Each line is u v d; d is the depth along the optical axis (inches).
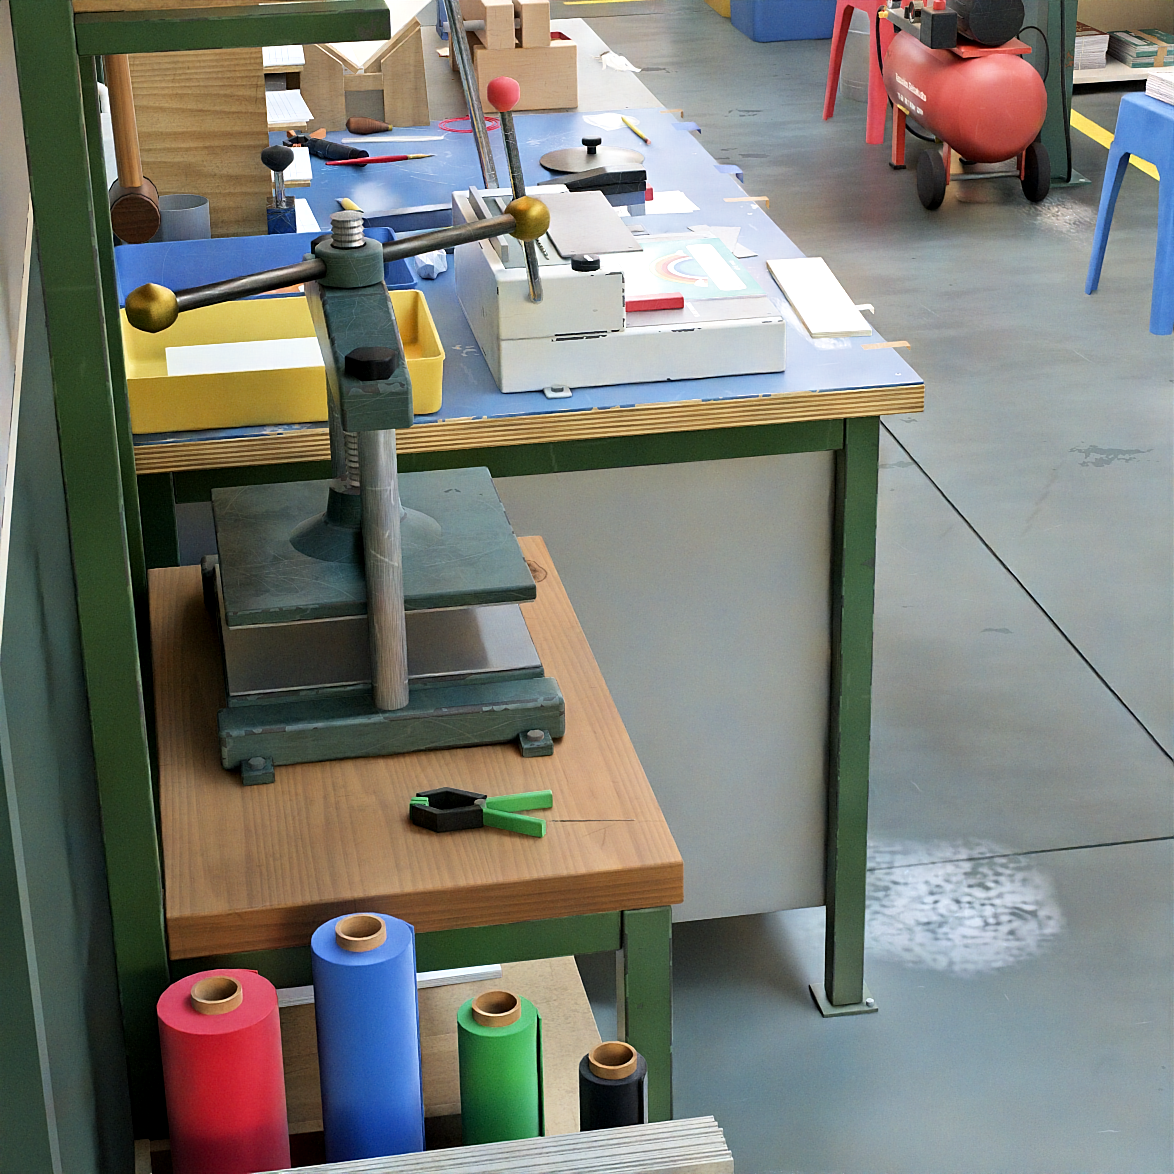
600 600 112.65
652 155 145.77
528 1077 75.97
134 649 72.55
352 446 88.79
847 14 288.30
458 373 110.41
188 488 105.63
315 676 86.92
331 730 84.76
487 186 120.17
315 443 104.39
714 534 112.38
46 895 63.00
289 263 122.65
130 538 98.73
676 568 112.70
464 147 148.38
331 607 85.13
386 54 151.92
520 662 87.65
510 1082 75.62
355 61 153.51
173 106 125.82
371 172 143.32
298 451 104.39
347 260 85.38
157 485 105.12
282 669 87.49
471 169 143.55
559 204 115.86
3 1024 49.11
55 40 65.44
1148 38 306.03
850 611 113.36
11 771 48.84
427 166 144.37
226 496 94.31
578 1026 94.94
